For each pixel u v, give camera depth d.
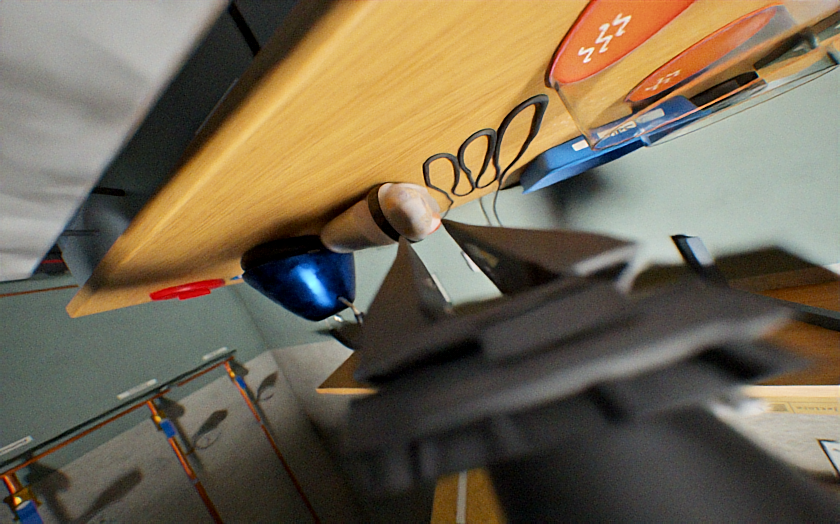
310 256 0.258
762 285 0.331
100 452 0.512
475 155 0.203
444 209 0.464
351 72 0.078
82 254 0.261
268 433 0.761
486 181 0.328
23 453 0.444
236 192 0.131
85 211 0.222
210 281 0.372
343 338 0.346
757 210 0.316
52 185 0.055
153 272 0.231
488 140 0.178
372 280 0.628
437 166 0.199
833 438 0.337
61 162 0.050
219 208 0.143
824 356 0.212
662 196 0.352
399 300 0.052
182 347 0.717
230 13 0.096
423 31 0.072
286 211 0.186
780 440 0.362
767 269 0.325
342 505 0.880
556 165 0.256
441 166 0.202
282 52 0.073
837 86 0.269
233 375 0.756
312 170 0.135
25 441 0.450
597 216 0.391
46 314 0.542
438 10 0.067
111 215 0.197
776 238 0.315
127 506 0.507
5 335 0.487
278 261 0.241
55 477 0.458
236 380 0.747
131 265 0.191
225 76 0.102
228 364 0.763
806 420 0.345
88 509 0.469
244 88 0.084
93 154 0.051
